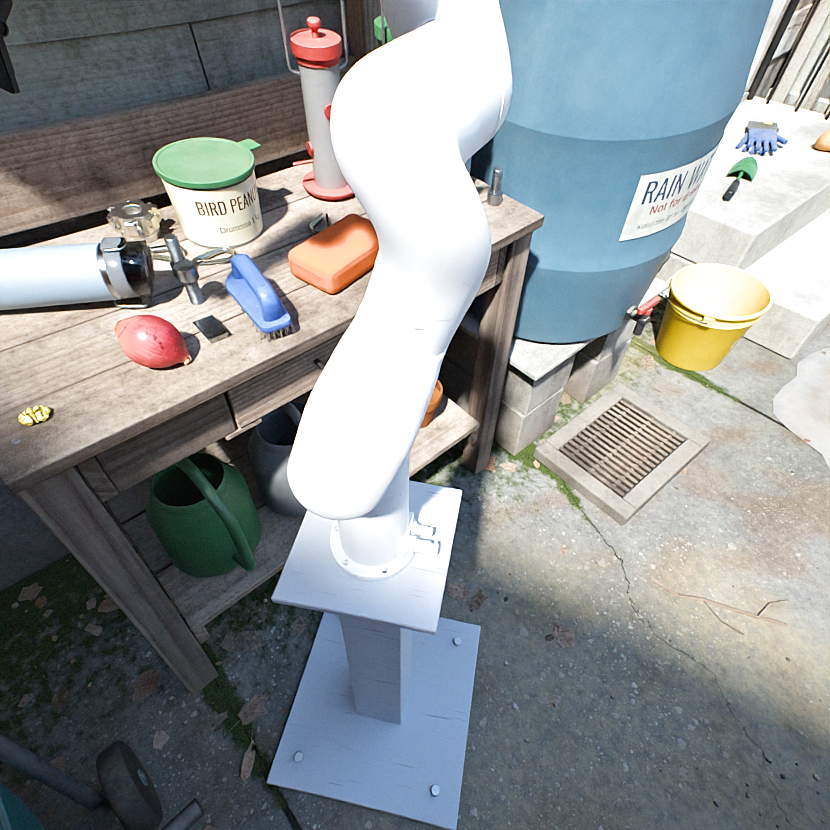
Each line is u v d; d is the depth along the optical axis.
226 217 0.983
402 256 0.396
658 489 1.688
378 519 0.689
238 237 1.018
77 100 1.032
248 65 1.176
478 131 0.399
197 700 1.331
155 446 0.843
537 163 1.186
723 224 2.056
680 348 2.029
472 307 1.585
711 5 1.011
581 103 1.090
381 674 1.078
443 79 0.357
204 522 1.126
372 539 0.722
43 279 0.839
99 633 1.423
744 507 1.707
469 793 1.229
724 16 1.032
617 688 1.368
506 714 1.322
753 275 2.005
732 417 1.938
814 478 1.784
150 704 1.327
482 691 1.351
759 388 2.030
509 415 1.705
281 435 1.398
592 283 1.360
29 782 1.244
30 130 0.957
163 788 1.231
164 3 1.040
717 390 2.019
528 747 1.284
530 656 1.404
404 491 0.689
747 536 1.644
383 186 0.353
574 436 1.811
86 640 1.415
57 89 1.010
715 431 1.895
